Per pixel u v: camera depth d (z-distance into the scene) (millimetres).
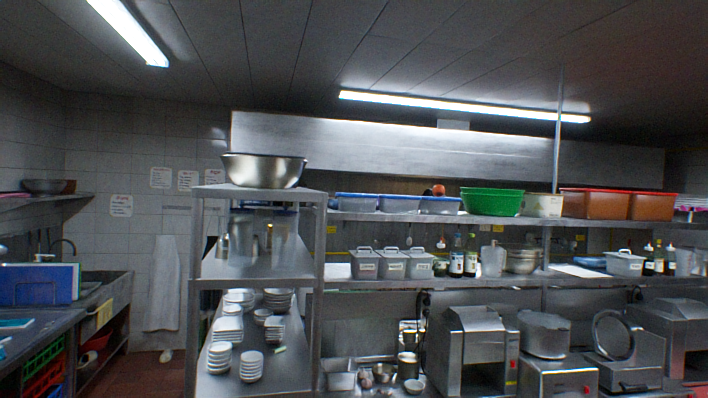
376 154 3503
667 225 2222
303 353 1642
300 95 3417
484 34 1885
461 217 1909
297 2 1646
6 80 2885
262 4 1682
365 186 4472
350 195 1800
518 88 2838
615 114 3578
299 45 2165
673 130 4271
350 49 2187
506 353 1781
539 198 2089
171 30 2044
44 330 2354
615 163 4142
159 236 3921
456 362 1749
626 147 4167
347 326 2073
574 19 1683
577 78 2531
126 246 3901
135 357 3845
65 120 3729
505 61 2264
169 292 3984
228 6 1719
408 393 1833
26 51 2558
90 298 2973
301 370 1495
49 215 3523
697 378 2071
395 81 2805
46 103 3405
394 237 4583
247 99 3705
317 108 3977
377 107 3771
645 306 2238
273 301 2082
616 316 2066
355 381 1918
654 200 2284
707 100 2942
